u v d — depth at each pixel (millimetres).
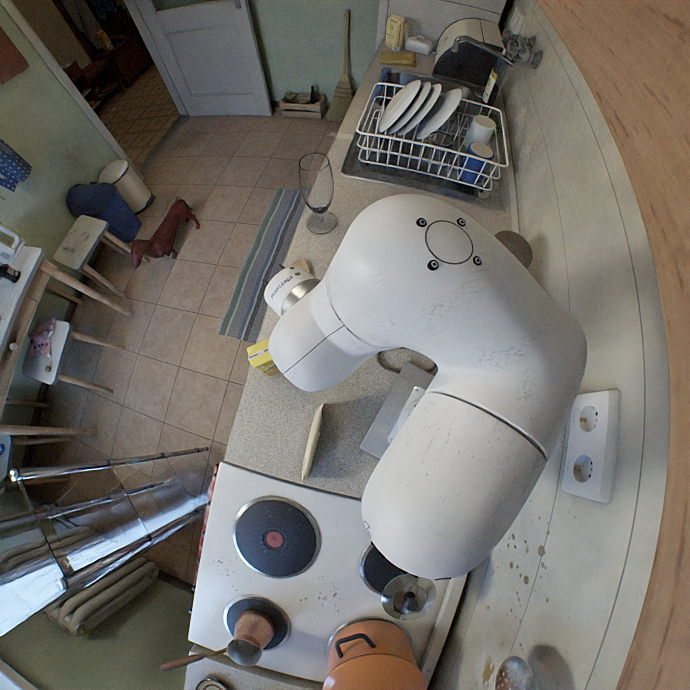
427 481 113
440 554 102
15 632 476
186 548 1244
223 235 1680
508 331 112
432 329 121
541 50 528
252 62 1501
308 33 1374
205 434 1395
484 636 374
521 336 112
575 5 53
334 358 226
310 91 1853
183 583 1173
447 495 107
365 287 124
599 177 359
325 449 565
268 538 530
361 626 462
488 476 105
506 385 117
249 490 561
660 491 196
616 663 155
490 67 798
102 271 1643
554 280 494
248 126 1962
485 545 104
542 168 563
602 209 356
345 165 738
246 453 562
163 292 1590
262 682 428
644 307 267
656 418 226
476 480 106
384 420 568
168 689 569
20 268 818
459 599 481
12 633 467
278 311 379
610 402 289
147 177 1852
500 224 697
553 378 114
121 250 1627
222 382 1460
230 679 427
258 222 1698
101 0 1523
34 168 996
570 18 57
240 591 503
